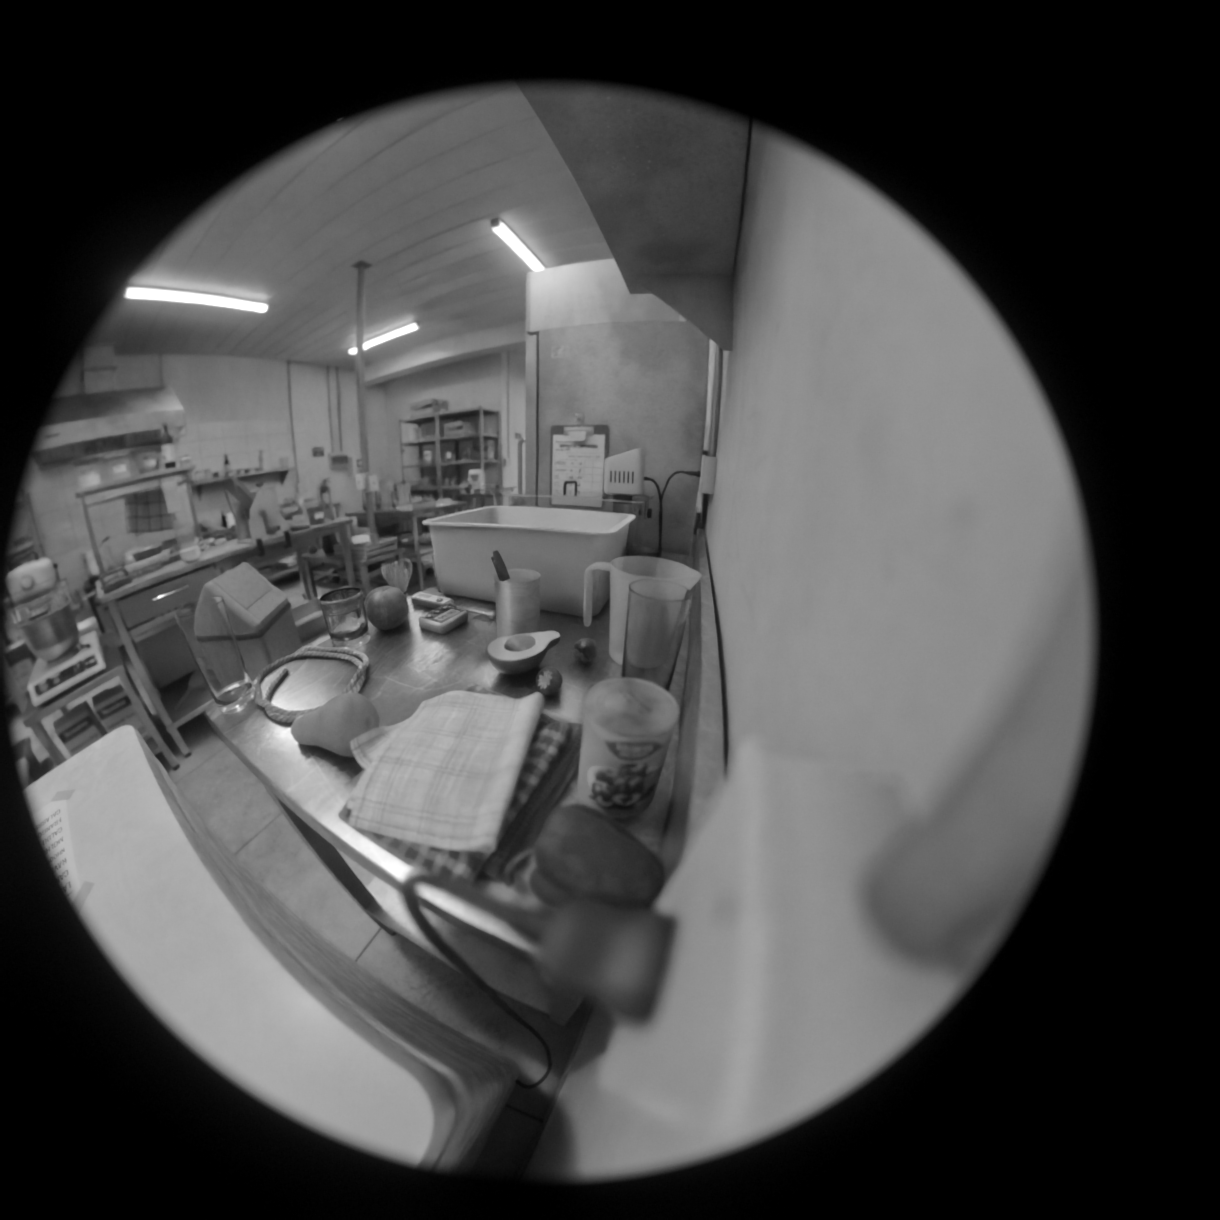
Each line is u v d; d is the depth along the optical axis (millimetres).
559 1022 509
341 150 609
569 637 593
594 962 66
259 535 1418
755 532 293
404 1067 103
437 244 1552
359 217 1117
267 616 1184
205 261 957
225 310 1572
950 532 50
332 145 565
